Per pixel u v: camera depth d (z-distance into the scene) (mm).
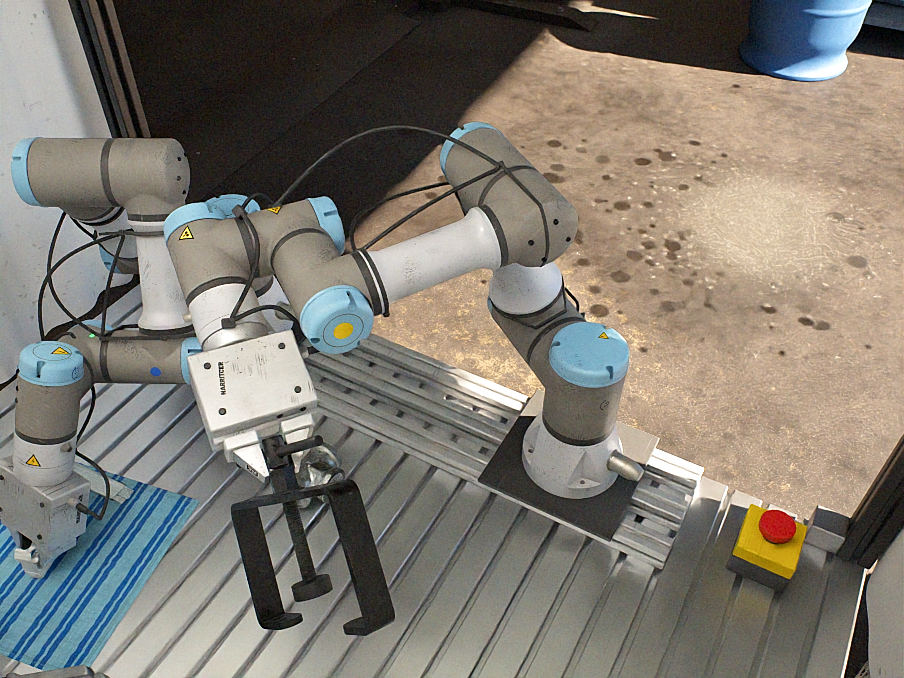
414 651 912
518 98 3347
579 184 2896
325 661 903
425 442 1087
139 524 1028
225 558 995
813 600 959
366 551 622
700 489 1071
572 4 4040
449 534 1020
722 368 2248
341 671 895
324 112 3257
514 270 918
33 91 1109
